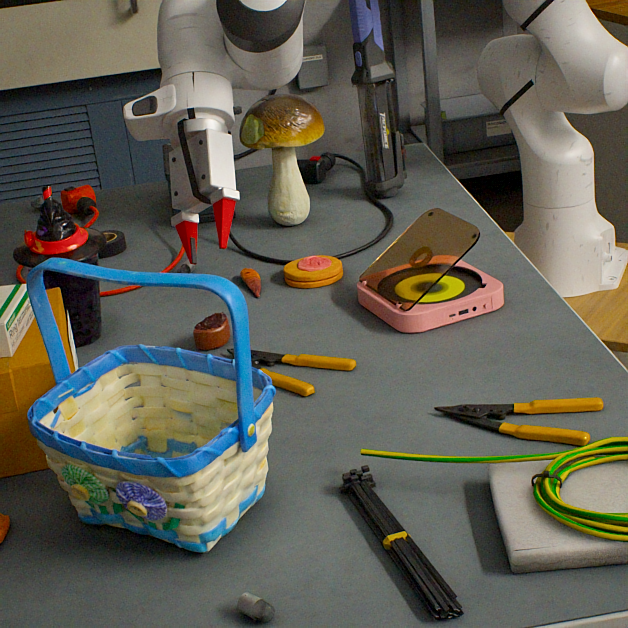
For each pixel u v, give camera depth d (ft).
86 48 10.117
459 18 14.538
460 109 14.319
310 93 14.643
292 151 5.628
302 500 3.514
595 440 3.635
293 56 4.812
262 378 3.397
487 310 4.565
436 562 3.162
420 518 3.359
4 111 10.530
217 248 5.589
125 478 3.179
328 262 5.086
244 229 5.793
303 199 5.695
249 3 4.508
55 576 3.303
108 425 3.616
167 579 3.230
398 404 3.988
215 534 3.277
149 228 5.972
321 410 4.011
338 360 4.271
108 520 3.392
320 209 5.938
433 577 3.057
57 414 3.447
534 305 4.592
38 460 3.832
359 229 5.605
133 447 3.700
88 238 4.646
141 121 4.770
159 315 4.927
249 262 5.372
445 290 4.666
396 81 14.495
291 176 5.646
